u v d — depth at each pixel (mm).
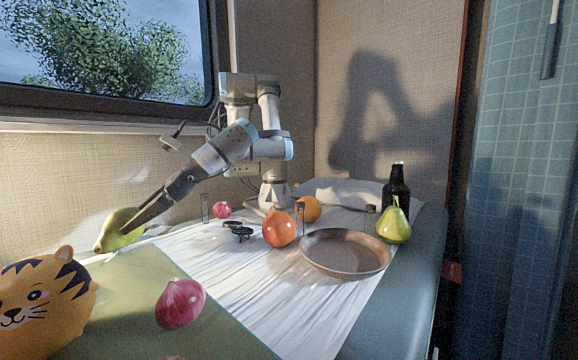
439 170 904
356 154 1135
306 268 385
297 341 245
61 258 236
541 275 615
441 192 909
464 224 872
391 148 1018
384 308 294
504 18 622
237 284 347
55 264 227
